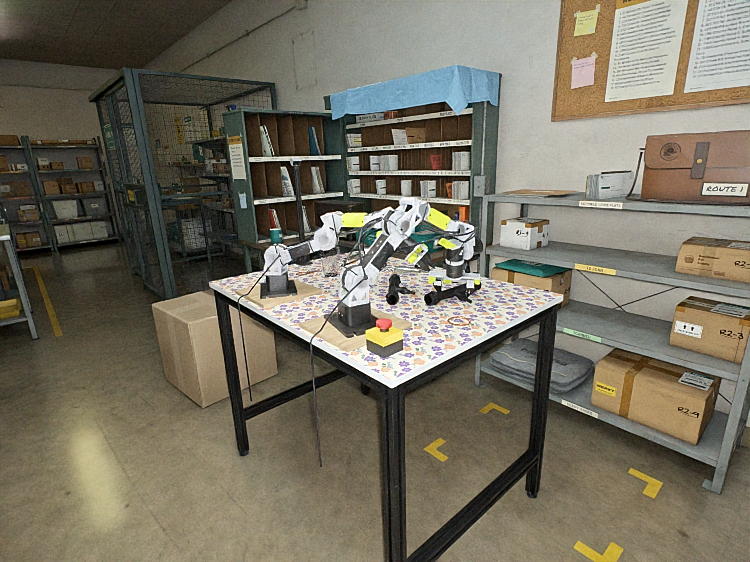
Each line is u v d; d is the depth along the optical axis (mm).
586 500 1619
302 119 3029
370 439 2014
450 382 2499
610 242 2129
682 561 1366
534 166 2346
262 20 4127
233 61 4765
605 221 2125
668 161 1641
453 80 2092
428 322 1212
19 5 4428
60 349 3144
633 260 1863
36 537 1537
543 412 1519
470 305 1339
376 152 3013
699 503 1587
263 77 4344
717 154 1529
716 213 1448
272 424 2155
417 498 1655
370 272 1131
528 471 1618
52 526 1582
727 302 1820
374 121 2895
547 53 2164
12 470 1886
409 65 2862
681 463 1793
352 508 1618
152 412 2296
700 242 1634
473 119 2295
